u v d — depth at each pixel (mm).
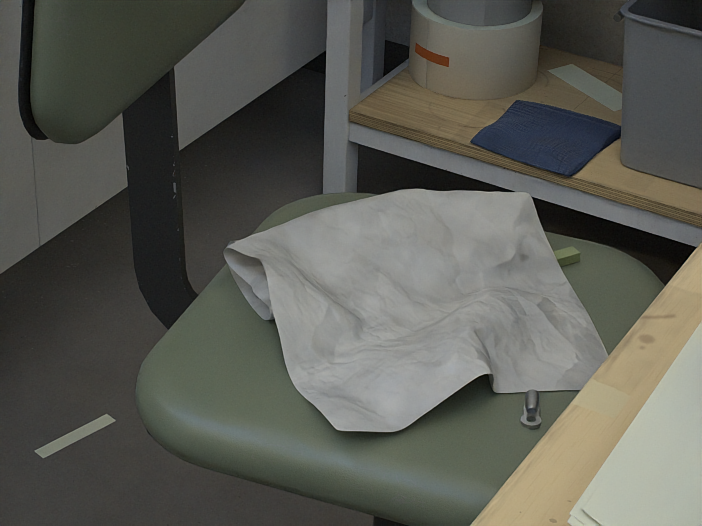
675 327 947
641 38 2326
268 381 1452
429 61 2617
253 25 2529
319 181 2796
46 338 2399
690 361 867
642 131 2401
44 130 1348
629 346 930
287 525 2081
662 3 2452
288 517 2094
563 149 2475
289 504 2115
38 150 2160
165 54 1460
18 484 2130
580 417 875
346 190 2653
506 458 1377
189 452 1426
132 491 2126
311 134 2933
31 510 2090
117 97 1394
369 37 2881
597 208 2433
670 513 788
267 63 2598
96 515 2086
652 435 818
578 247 1655
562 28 2834
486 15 2557
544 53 2765
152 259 1620
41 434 2216
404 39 3006
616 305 1569
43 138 1388
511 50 2587
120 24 1348
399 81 2663
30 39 1307
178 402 1438
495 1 2547
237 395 1437
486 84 2604
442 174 2828
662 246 2657
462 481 1359
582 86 2667
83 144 2241
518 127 2524
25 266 2554
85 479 2143
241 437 1407
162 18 1423
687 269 998
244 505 2110
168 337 1518
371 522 2091
